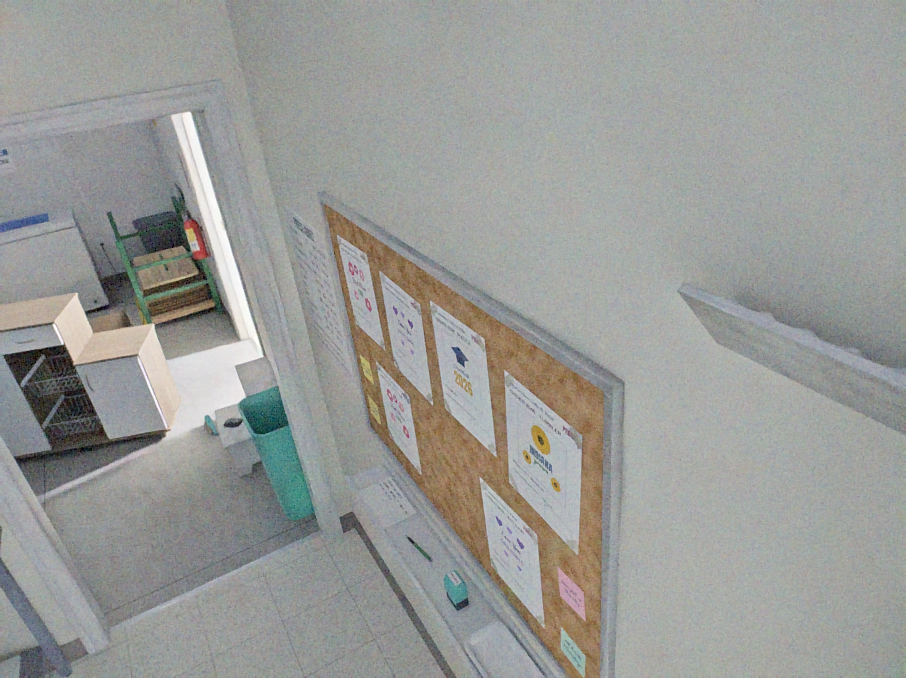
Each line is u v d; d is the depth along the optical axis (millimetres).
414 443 1816
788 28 526
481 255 1123
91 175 5940
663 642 1020
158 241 6115
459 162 1081
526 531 1319
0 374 3694
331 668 2601
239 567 3106
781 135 563
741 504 761
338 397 2595
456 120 1044
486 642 1611
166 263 5659
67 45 1931
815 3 502
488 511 1476
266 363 3759
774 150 573
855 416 591
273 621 2822
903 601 611
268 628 2794
